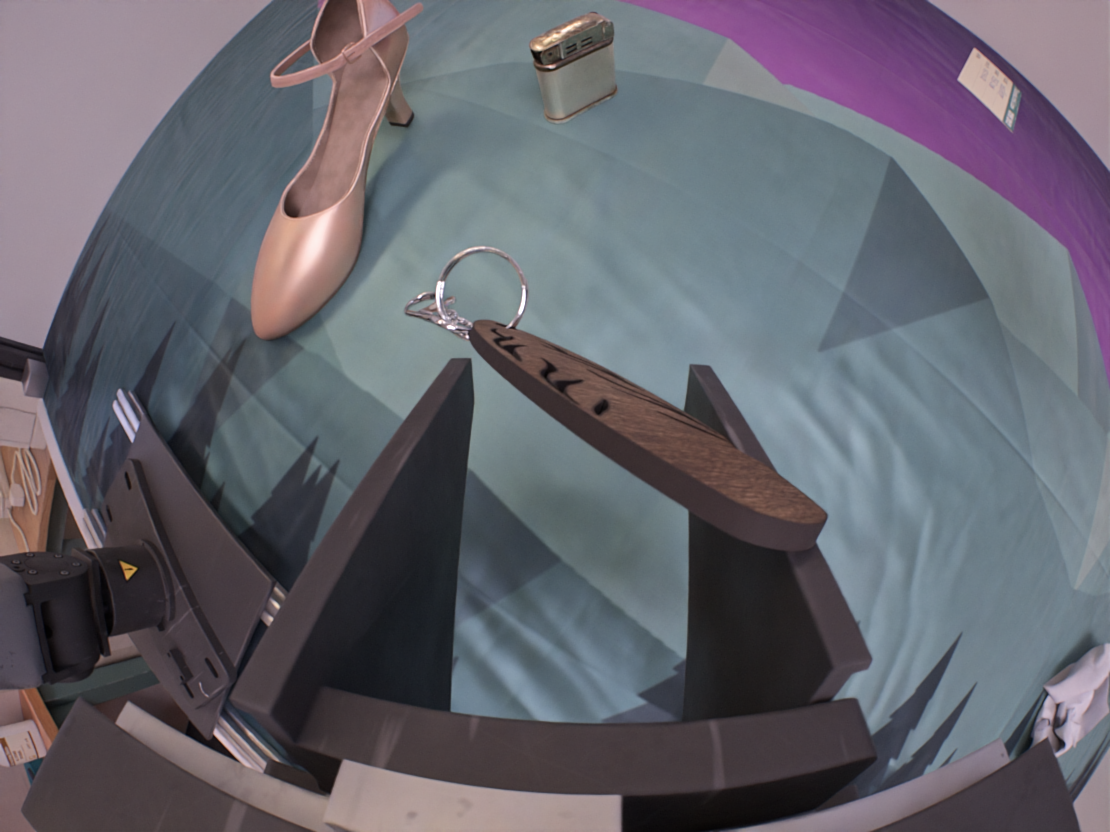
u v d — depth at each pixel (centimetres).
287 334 28.2
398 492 5.9
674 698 22.4
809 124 25.3
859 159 24.6
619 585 23.7
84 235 35.5
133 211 34.4
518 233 26.8
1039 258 21.5
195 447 28.4
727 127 26.0
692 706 7.2
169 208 32.9
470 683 23.9
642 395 8.3
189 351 29.6
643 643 23.1
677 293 25.1
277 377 27.9
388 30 19.6
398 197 28.3
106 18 18.2
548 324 25.8
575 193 26.7
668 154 26.3
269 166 30.9
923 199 23.6
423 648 6.6
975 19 22.1
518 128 27.9
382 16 18.9
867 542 22.0
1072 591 18.0
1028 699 17.4
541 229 26.6
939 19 25.0
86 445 31.2
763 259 24.7
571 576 24.0
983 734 18.0
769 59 26.4
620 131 26.9
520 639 23.9
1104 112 14.3
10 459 48.1
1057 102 20.8
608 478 24.4
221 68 36.0
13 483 43.9
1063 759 14.2
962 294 22.6
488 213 27.2
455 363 9.5
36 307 32.3
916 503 21.8
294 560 26.2
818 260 24.3
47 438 33.6
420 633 6.5
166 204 33.1
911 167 24.0
